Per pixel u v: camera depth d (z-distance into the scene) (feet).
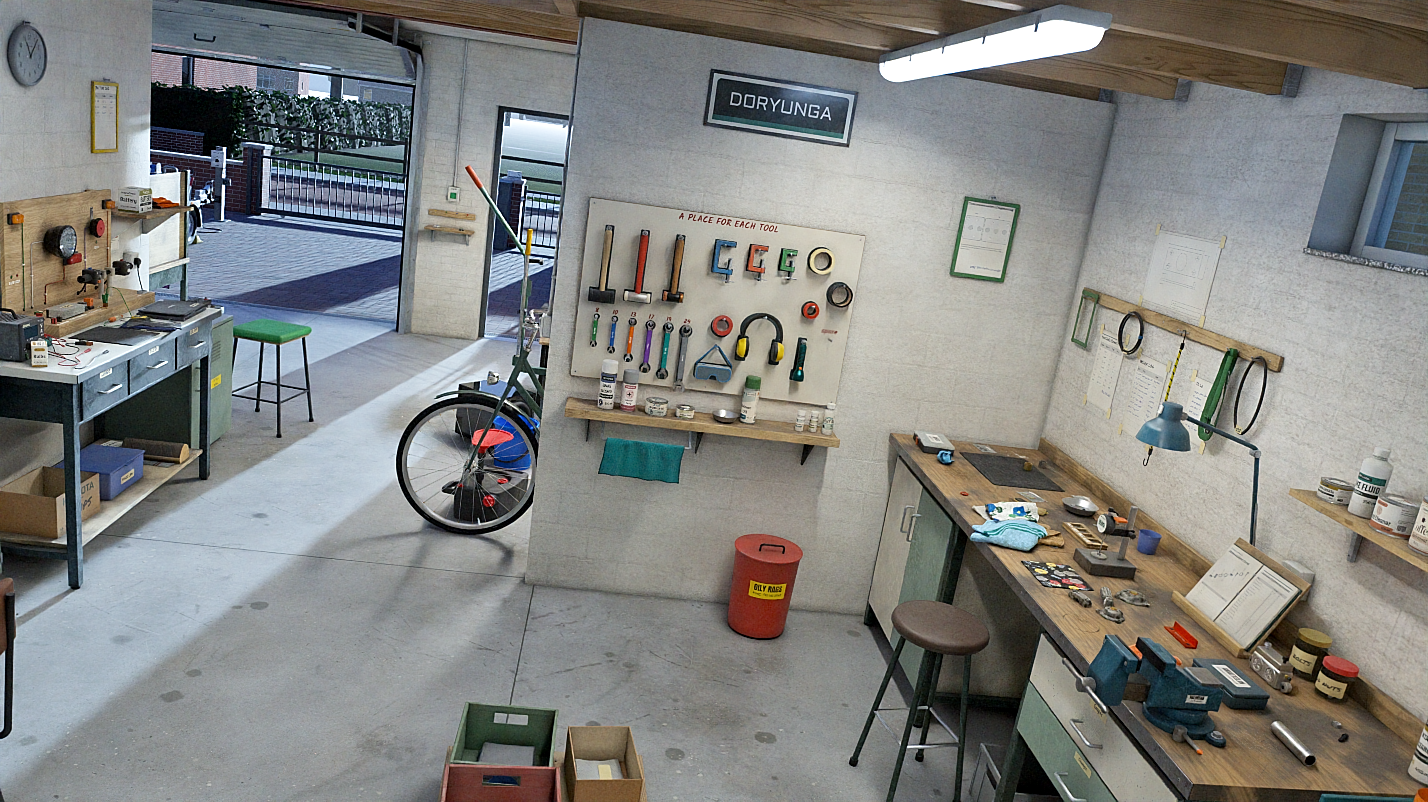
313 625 12.402
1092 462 12.861
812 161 13.128
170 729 10.001
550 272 43.725
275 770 9.659
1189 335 10.946
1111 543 10.865
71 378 11.519
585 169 12.913
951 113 13.110
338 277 35.434
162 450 15.283
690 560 14.506
